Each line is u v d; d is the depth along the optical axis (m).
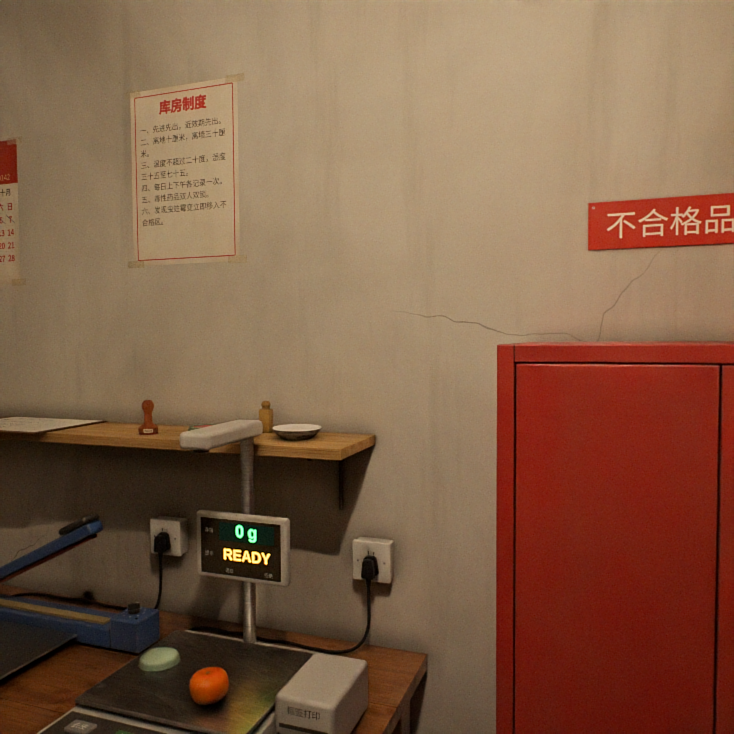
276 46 1.477
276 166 1.491
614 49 1.240
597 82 1.252
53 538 1.766
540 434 0.892
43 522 1.776
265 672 1.174
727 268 1.192
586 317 1.278
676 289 1.222
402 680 1.294
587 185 1.267
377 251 1.418
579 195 1.273
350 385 1.453
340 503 1.463
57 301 1.725
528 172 1.303
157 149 1.596
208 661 1.215
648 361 0.842
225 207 1.539
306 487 1.501
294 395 1.501
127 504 1.677
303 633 1.521
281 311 1.503
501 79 1.313
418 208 1.383
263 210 1.507
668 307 1.228
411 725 1.440
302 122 1.464
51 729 1.031
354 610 1.474
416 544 1.418
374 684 1.280
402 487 1.423
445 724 1.414
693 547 0.834
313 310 1.475
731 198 1.182
